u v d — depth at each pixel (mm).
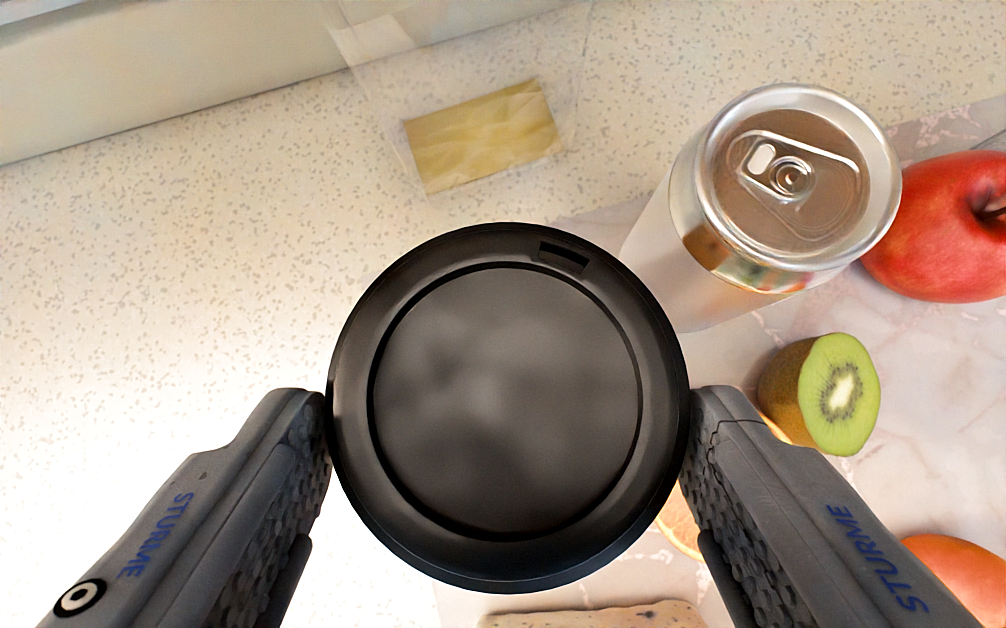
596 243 273
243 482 80
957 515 241
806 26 290
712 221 144
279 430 93
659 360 101
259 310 276
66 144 295
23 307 283
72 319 280
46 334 279
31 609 255
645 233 197
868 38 287
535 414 107
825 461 85
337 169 288
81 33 230
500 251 106
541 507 104
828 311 261
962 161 214
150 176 293
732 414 98
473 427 108
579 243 115
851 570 65
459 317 112
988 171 209
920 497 243
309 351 271
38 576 257
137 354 275
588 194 279
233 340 274
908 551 68
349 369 103
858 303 261
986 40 283
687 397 108
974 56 282
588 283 104
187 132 297
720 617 239
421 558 97
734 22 292
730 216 148
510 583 103
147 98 278
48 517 262
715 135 149
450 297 113
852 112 148
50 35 227
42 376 275
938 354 254
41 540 260
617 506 96
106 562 65
